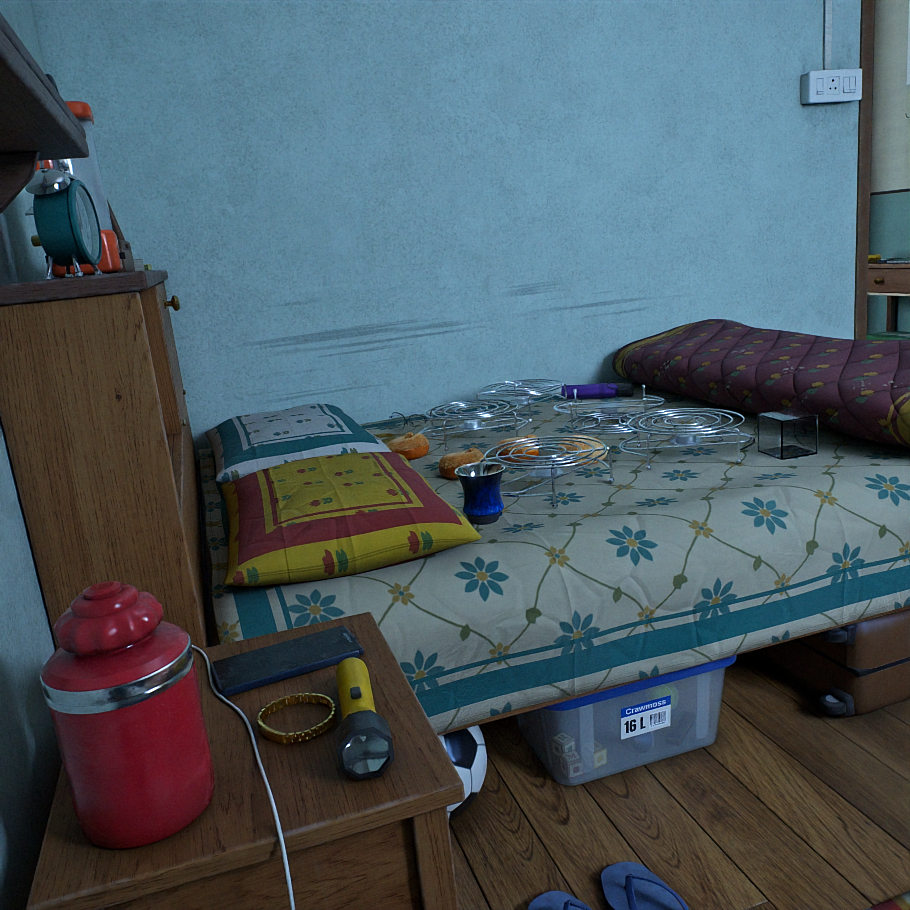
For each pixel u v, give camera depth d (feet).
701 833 4.402
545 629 3.910
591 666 4.063
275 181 6.955
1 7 4.771
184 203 6.779
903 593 4.576
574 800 4.757
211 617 3.932
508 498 4.949
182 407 5.974
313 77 6.875
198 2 6.507
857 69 8.246
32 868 2.539
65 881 2.067
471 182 7.458
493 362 7.882
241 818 2.235
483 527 4.497
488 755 5.254
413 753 2.445
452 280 7.594
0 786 2.377
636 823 4.524
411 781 2.318
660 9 7.654
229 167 6.824
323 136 6.995
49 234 3.154
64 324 3.072
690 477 4.996
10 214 3.975
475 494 4.467
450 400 7.831
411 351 7.617
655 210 8.061
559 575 3.937
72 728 2.067
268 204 6.976
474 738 4.545
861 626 5.041
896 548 4.473
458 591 3.812
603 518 4.333
